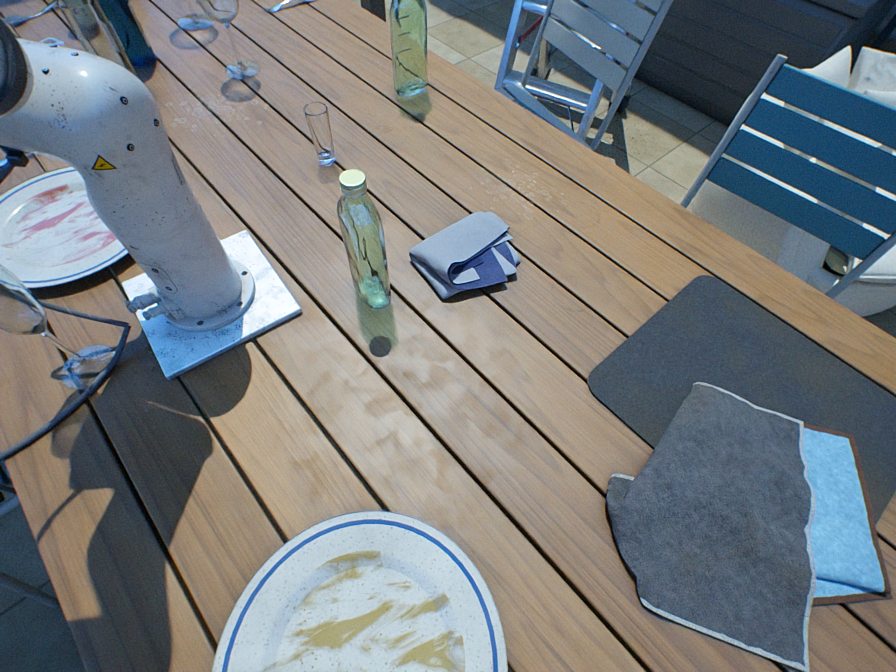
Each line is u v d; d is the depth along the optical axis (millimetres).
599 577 471
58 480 505
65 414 540
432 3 2813
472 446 541
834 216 937
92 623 436
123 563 464
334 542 467
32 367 577
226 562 467
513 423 558
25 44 373
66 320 616
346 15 1106
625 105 2200
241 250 679
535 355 611
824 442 551
